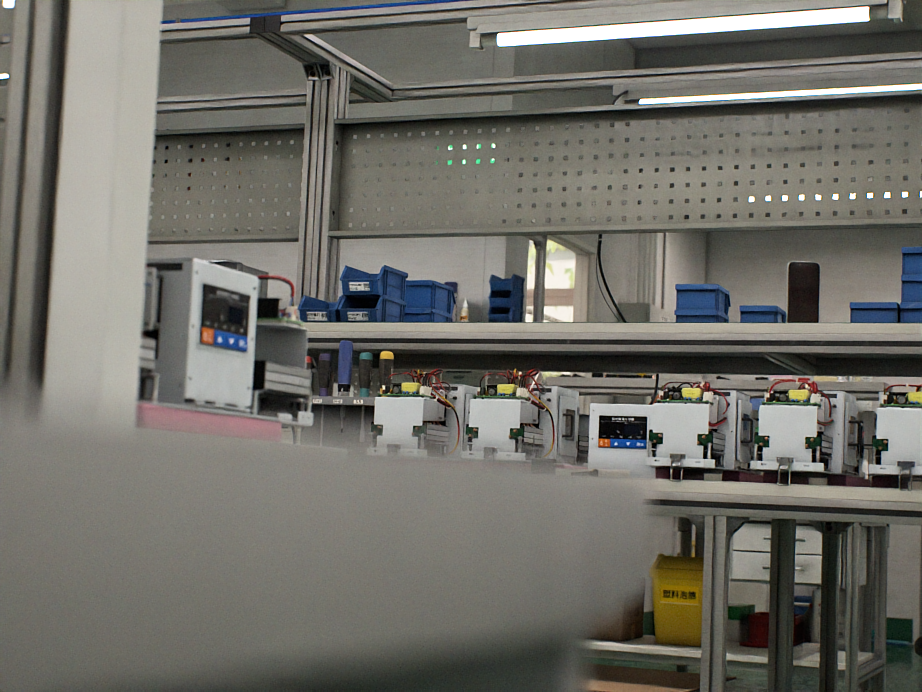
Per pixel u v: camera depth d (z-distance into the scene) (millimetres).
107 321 1411
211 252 7819
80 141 1436
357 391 7387
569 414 3368
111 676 180
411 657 364
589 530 334
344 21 3812
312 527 218
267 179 4279
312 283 4110
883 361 3839
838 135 3703
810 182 3716
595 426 3335
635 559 417
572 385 6868
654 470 3286
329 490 222
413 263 7415
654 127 3869
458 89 4392
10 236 1441
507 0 3662
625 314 8842
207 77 7932
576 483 315
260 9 7861
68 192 1435
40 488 169
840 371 3873
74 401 1410
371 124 4152
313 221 4129
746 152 3779
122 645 181
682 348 3487
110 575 179
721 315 3815
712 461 3071
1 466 164
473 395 3476
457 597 257
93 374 1406
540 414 3369
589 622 346
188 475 192
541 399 3372
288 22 3882
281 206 4255
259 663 206
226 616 200
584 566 328
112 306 1418
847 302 10342
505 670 359
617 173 3891
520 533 280
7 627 165
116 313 1424
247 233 4285
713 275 10685
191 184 4365
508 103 7323
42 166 1440
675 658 6144
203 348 1751
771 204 3744
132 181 1445
